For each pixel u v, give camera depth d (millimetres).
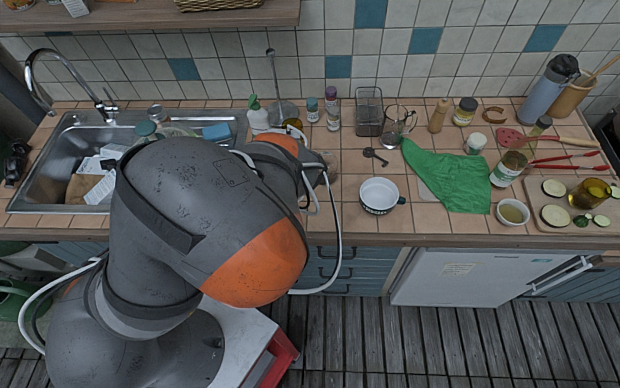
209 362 836
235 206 312
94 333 519
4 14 913
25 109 1344
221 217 304
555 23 1039
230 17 852
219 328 918
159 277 388
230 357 890
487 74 1210
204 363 819
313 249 1183
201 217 300
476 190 1063
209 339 867
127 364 538
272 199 352
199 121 1305
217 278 314
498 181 1031
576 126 1197
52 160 1257
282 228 341
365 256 1223
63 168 1304
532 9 1005
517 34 1074
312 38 1113
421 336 1682
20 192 1148
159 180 300
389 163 1146
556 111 1197
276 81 1156
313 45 1135
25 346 1693
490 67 1184
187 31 1108
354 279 1468
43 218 1090
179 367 732
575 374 1551
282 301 1793
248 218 315
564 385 1527
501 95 1290
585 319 1676
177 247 305
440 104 1104
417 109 1280
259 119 1112
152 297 396
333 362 1624
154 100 1381
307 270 1386
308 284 1562
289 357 1458
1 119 1557
